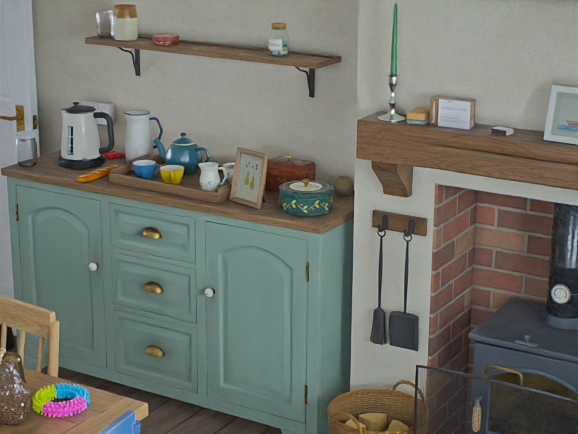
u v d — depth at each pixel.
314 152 4.508
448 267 4.069
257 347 4.289
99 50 4.911
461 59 3.739
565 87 3.502
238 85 4.608
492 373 3.836
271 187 4.398
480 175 3.635
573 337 3.819
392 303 4.084
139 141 4.718
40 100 5.142
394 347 4.123
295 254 4.103
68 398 3.042
